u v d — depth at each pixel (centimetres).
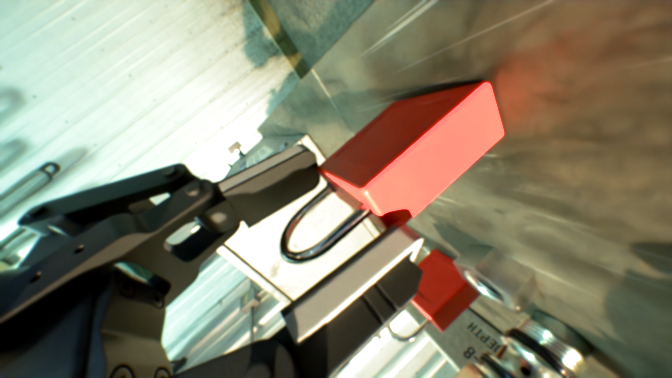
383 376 58.9
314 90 15.5
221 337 115.0
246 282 143.3
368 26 7.6
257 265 28.5
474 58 5.6
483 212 9.7
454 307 14.5
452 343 20.9
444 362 53.7
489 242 11.0
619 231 5.6
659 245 5.1
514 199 7.7
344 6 120.0
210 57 183.4
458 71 6.1
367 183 5.3
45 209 7.5
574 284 8.3
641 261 5.7
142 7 162.3
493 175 7.7
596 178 5.2
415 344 60.1
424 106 6.9
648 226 5.1
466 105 5.5
